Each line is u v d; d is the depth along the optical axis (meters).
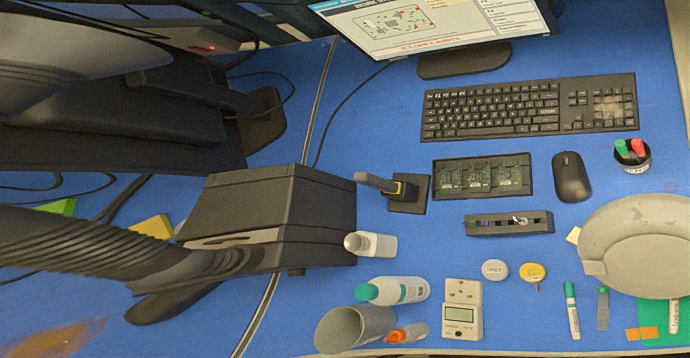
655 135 0.847
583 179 0.786
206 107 0.792
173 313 0.731
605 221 0.585
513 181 0.810
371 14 0.749
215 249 0.549
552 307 0.711
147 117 0.693
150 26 0.961
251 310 0.731
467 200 0.811
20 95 0.450
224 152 0.792
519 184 0.806
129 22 0.966
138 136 0.686
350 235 0.682
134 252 0.482
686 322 0.684
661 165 0.820
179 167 0.703
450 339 0.687
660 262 0.572
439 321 0.703
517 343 0.681
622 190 0.803
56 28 0.470
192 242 0.613
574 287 0.727
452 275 0.745
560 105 0.874
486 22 0.845
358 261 0.762
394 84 0.945
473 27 0.855
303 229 0.643
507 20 0.849
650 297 0.618
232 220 0.619
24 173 0.907
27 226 0.439
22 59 0.459
